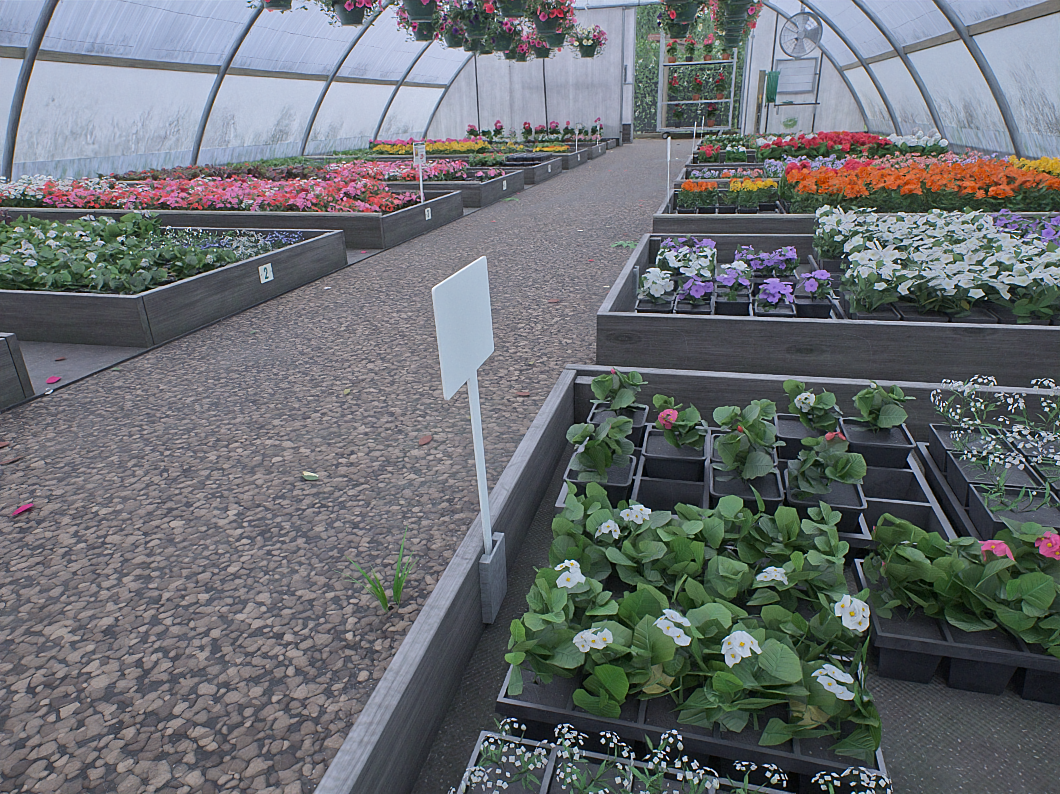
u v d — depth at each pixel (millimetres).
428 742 650
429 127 12331
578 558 793
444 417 1484
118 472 1294
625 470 977
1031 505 869
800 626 634
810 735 566
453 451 1333
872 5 6777
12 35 4636
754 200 3299
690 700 596
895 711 684
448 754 650
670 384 1258
